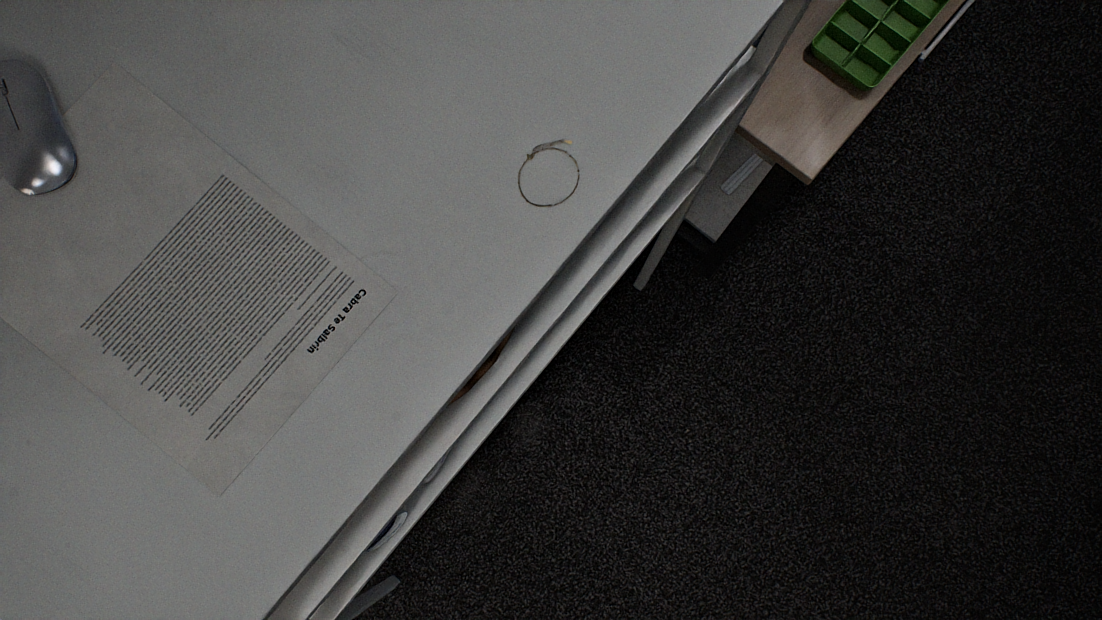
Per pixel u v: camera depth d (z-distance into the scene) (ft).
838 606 7.769
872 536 7.842
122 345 2.781
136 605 2.685
